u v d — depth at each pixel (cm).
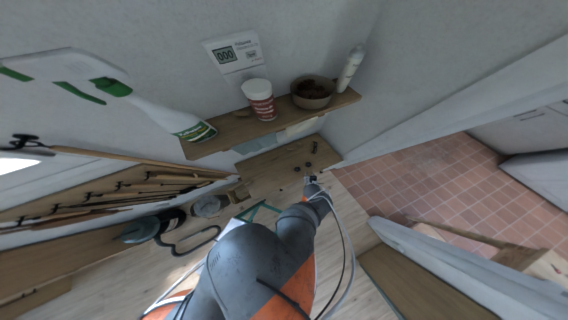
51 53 13.0
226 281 16.9
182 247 126.1
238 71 27.4
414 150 166.9
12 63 12.1
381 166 158.3
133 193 59.2
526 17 17.7
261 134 37.3
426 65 28.7
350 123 62.6
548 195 135.2
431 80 29.5
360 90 46.9
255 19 22.0
